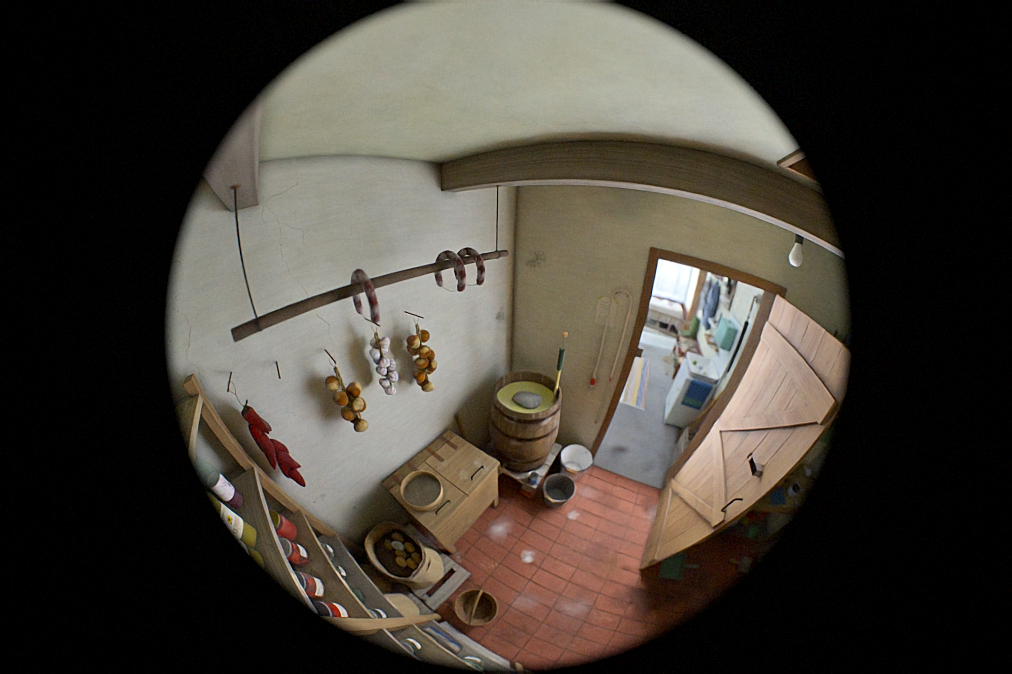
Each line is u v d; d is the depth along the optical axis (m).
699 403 1.915
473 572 1.042
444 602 0.799
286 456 0.508
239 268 0.376
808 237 0.276
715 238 0.865
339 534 0.757
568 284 1.485
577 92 0.295
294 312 0.380
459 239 1.157
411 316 1.042
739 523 0.845
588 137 0.531
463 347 1.433
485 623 0.640
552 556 1.162
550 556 1.165
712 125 0.244
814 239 0.255
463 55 0.192
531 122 0.471
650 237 1.086
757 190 0.323
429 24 0.111
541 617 0.724
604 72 0.211
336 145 0.438
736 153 0.298
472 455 1.303
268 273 0.469
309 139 0.336
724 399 1.152
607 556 1.101
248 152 0.121
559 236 1.396
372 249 0.782
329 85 0.174
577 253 1.373
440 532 0.929
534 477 1.597
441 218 1.016
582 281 1.423
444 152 0.728
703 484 0.906
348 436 0.853
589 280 1.393
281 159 0.367
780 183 0.262
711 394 1.856
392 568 0.758
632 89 0.238
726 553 0.756
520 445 1.415
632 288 1.253
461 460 1.263
